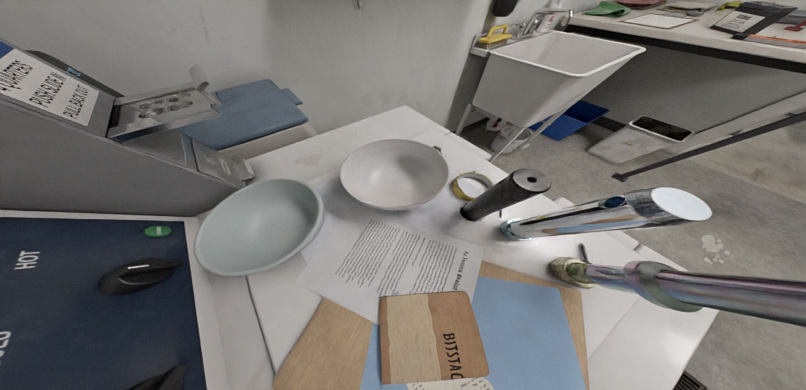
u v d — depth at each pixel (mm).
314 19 479
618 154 1334
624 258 216
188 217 276
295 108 410
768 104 1038
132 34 358
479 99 1016
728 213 1134
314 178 305
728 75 1070
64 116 143
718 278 103
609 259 216
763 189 1228
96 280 165
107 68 377
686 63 1146
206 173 242
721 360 752
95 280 165
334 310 190
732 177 1294
